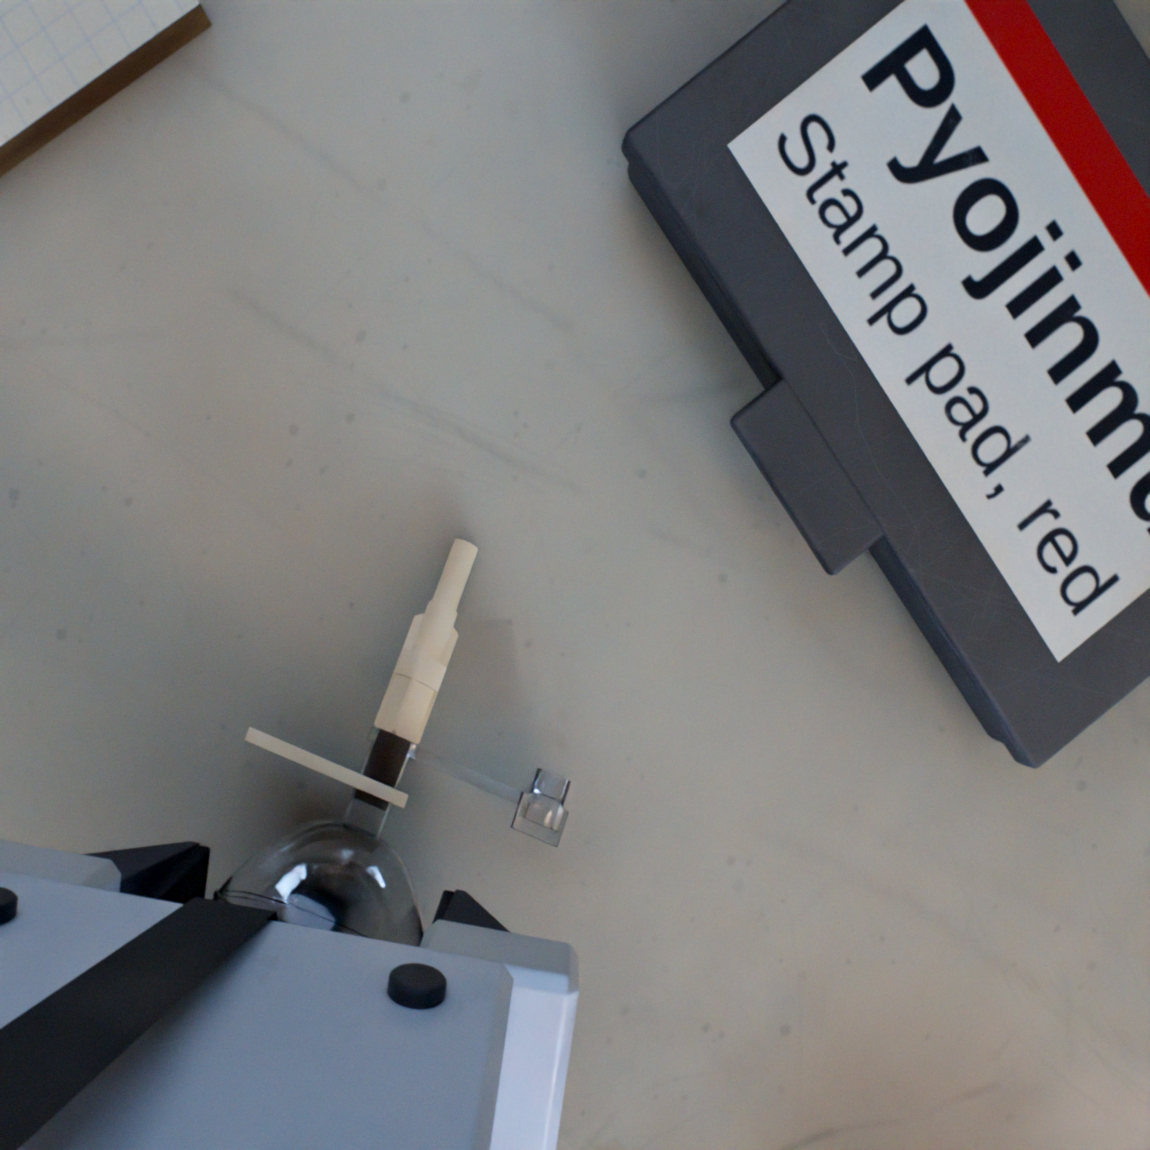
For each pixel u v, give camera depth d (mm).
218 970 102
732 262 157
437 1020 100
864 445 158
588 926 175
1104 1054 179
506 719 174
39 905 108
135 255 170
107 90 166
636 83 172
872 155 157
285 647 172
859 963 177
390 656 173
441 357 172
